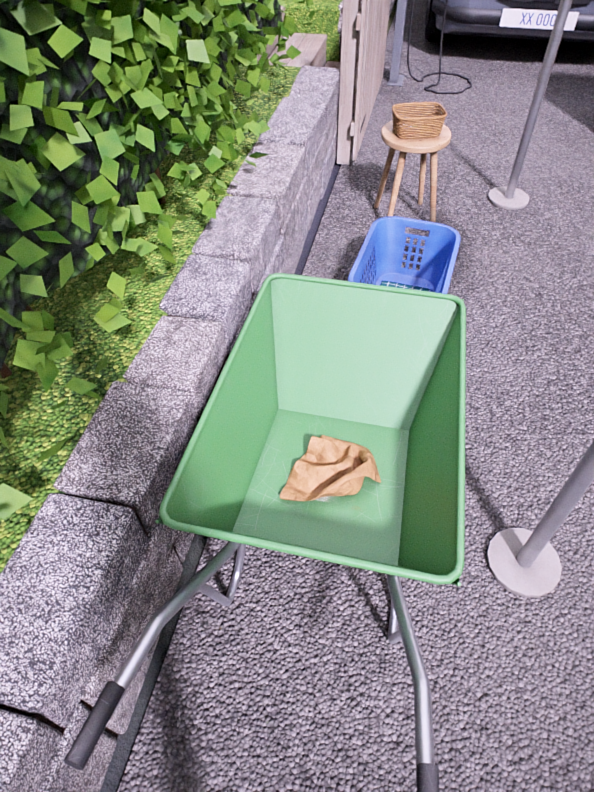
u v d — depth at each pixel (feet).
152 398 4.890
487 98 13.078
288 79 9.666
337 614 5.303
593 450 4.066
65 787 3.777
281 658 5.052
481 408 6.929
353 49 9.496
